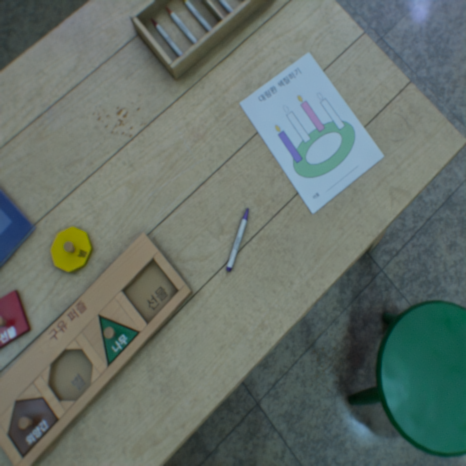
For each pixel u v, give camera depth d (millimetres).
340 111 760
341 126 753
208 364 665
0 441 630
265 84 773
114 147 748
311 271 697
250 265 700
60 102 768
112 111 764
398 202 722
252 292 690
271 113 760
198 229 714
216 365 665
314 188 728
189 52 755
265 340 673
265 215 719
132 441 641
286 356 1178
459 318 908
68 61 787
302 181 731
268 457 1121
